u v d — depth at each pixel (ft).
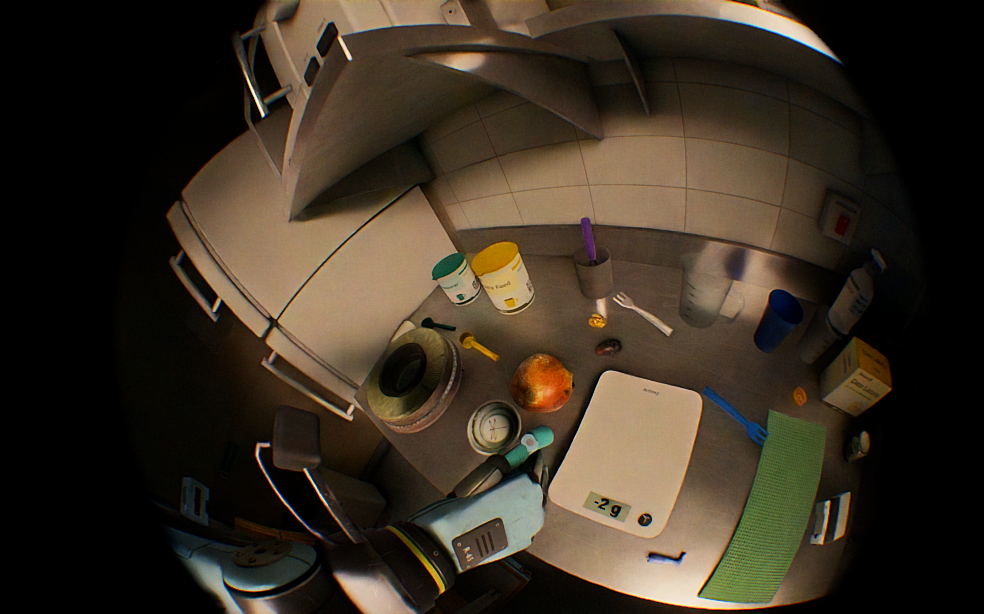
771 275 1.017
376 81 0.254
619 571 0.593
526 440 0.636
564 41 0.356
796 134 0.335
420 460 1.244
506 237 2.174
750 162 0.675
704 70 0.438
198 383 1.148
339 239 1.523
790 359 0.789
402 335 1.766
